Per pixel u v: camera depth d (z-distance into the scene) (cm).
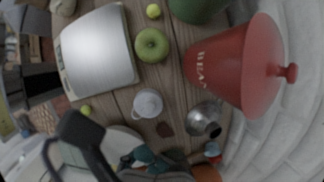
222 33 8.1
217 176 23.0
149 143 24.7
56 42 11.9
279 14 5.2
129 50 15.3
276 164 7.3
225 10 17.0
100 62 14.4
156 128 23.2
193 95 21.8
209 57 9.4
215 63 8.4
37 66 22.3
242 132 21.6
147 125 22.6
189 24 17.0
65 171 40.2
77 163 43.6
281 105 9.1
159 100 18.4
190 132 23.3
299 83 5.1
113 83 15.9
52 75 34.4
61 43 11.5
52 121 107.7
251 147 16.8
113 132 21.1
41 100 26.3
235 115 24.7
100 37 13.1
